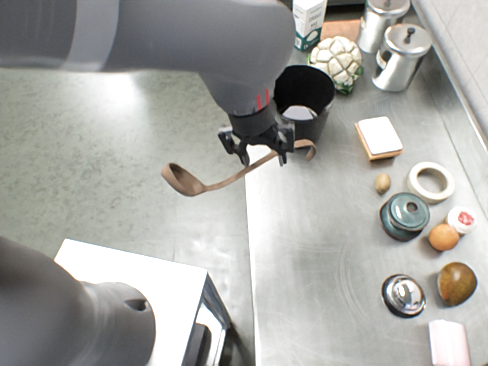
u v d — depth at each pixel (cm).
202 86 231.7
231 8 34.0
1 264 40.8
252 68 38.7
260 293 78.8
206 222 180.8
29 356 39.1
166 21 31.2
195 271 82.3
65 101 228.7
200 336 129.9
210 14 32.9
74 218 184.3
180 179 63.9
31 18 24.4
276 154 67.0
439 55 102.8
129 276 82.2
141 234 178.5
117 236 178.3
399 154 97.0
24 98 231.3
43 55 27.5
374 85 110.9
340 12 268.3
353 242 84.3
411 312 73.4
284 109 105.3
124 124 216.8
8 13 23.0
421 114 104.2
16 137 214.2
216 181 193.4
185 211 184.4
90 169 200.2
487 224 85.5
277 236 85.7
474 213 87.1
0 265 40.7
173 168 63.7
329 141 100.1
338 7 271.6
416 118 103.5
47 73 243.2
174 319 76.9
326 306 76.9
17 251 43.9
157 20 30.8
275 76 43.2
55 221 183.8
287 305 77.2
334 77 103.5
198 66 35.6
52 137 213.3
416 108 105.5
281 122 90.4
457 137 95.9
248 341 151.0
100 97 229.5
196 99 225.8
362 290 78.4
